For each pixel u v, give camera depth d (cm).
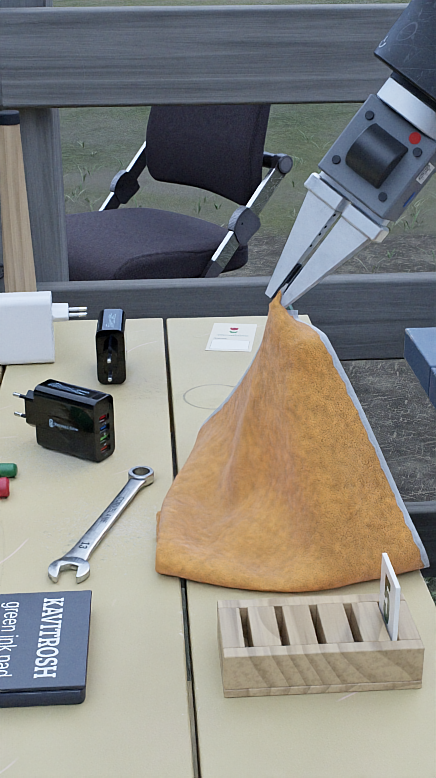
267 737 63.5
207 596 76.8
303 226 79.3
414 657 66.5
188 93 130.1
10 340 115.9
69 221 280.3
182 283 139.6
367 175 75.1
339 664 66.3
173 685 67.9
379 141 74.3
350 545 76.7
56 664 67.3
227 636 67.4
